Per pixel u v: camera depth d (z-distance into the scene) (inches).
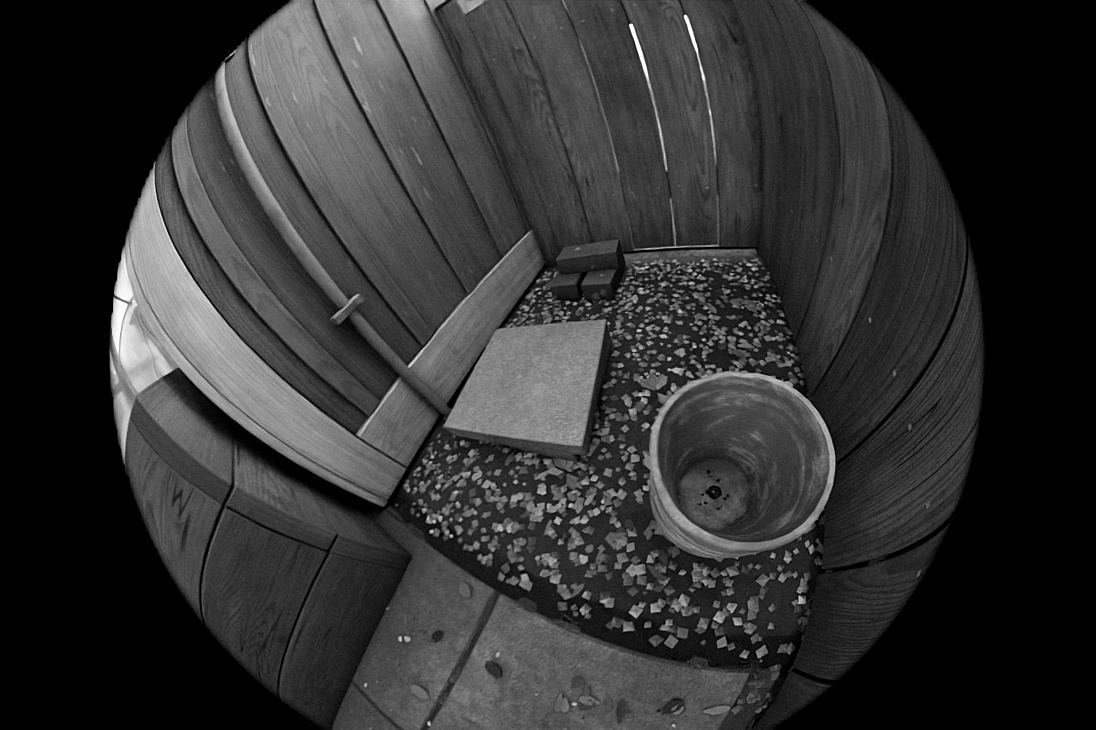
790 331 17.97
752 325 20.29
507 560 14.39
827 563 6.11
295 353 13.57
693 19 10.30
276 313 12.01
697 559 11.01
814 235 11.39
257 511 7.32
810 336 13.15
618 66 17.04
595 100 20.66
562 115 23.03
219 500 5.61
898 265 4.37
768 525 5.81
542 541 14.73
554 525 15.28
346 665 8.06
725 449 10.11
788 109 9.45
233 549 5.39
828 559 6.18
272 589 6.48
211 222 6.97
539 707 6.87
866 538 4.28
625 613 10.27
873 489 4.99
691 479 10.58
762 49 8.06
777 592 7.73
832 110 5.08
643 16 11.87
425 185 21.27
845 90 3.19
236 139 6.02
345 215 15.21
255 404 10.87
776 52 6.66
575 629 10.21
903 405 4.27
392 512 19.05
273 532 7.78
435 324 24.37
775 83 9.33
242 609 4.02
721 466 10.39
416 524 17.98
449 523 17.39
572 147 25.66
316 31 6.24
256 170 8.24
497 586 13.25
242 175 7.99
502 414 18.96
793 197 13.38
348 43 9.45
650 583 10.98
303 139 10.86
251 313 10.70
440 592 13.41
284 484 11.52
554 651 9.47
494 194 29.81
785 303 17.77
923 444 2.79
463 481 19.60
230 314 9.44
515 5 13.42
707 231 26.95
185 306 6.43
